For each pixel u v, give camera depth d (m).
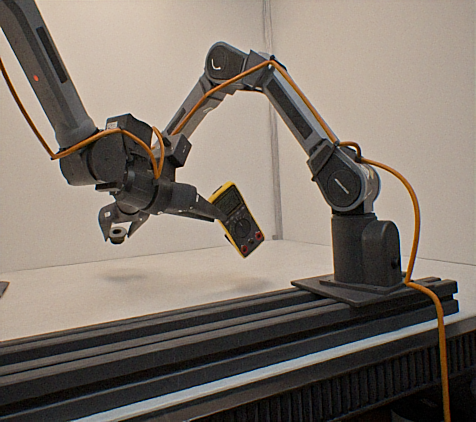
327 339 0.425
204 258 1.152
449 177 0.845
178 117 0.710
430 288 0.480
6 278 1.027
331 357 0.411
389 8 0.983
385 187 1.016
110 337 0.404
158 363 0.347
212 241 1.407
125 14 1.316
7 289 0.879
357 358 0.406
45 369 0.319
